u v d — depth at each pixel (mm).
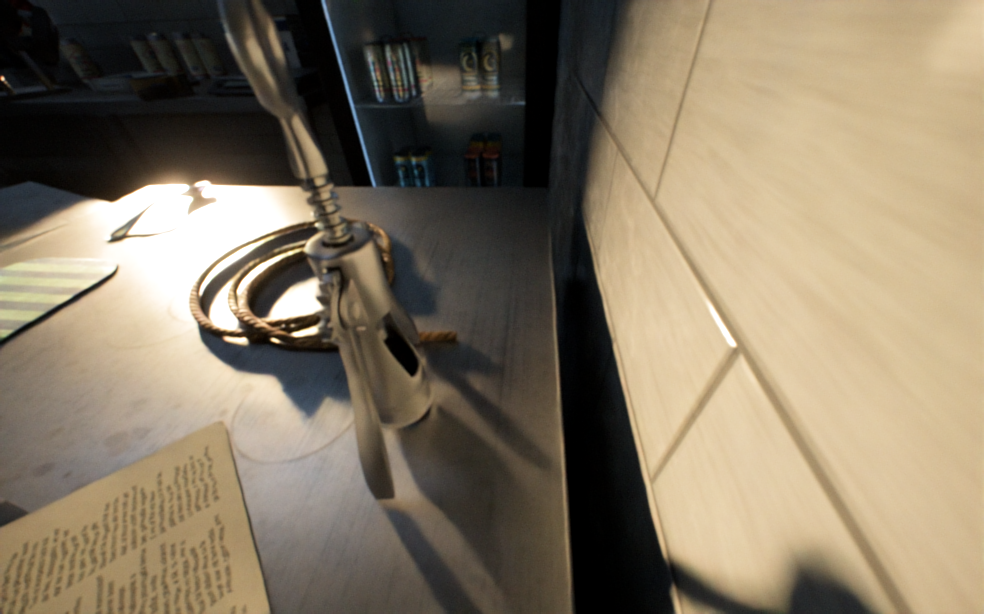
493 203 418
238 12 70
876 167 62
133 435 194
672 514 142
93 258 346
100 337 257
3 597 138
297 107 103
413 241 353
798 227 80
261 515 161
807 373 76
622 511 211
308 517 159
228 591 138
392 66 1088
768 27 93
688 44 140
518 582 139
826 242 72
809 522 75
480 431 190
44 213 605
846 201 68
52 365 237
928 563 53
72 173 2160
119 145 2015
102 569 145
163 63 1417
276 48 103
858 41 67
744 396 98
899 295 58
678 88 149
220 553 148
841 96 70
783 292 84
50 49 414
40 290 302
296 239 363
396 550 148
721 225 112
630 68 224
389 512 160
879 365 61
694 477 125
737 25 107
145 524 158
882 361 60
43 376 229
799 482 78
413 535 153
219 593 138
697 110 131
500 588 138
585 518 329
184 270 324
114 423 200
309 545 151
